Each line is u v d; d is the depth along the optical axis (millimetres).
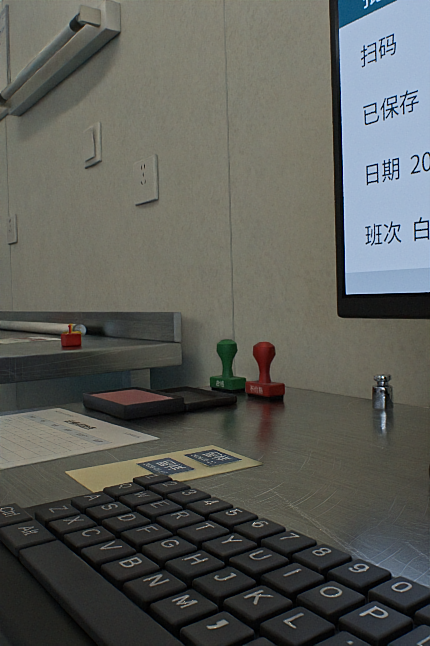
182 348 1082
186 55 1026
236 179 930
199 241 1021
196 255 1031
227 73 935
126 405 610
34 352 874
